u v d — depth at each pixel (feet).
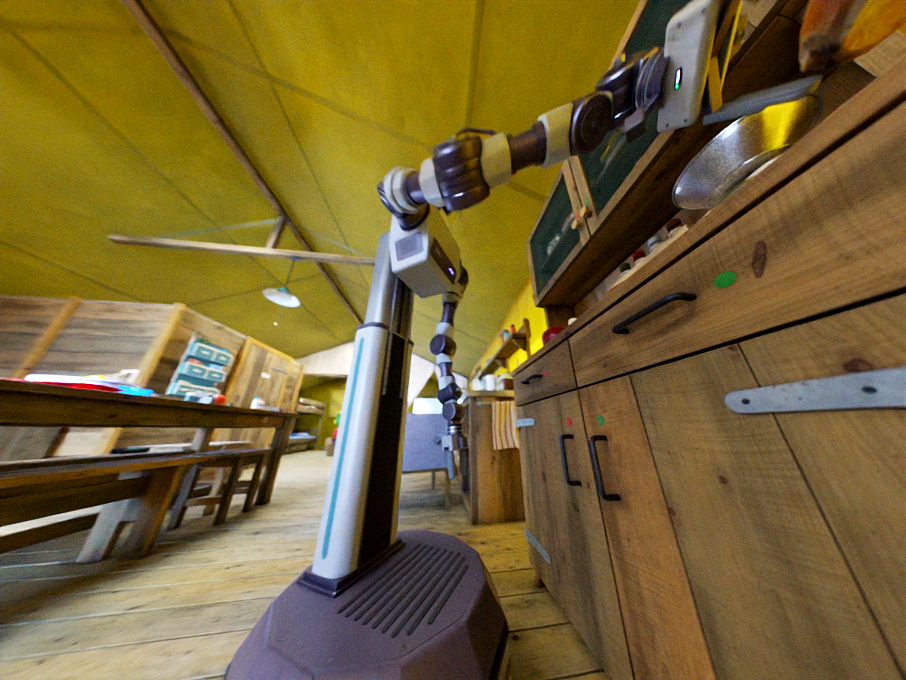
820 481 0.688
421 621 1.221
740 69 1.429
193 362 8.118
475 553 1.890
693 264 1.057
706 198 1.455
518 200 5.129
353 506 1.661
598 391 1.658
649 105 0.971
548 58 3.234
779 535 0.767
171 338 7.701
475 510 4.419
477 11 3.096
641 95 1.022
